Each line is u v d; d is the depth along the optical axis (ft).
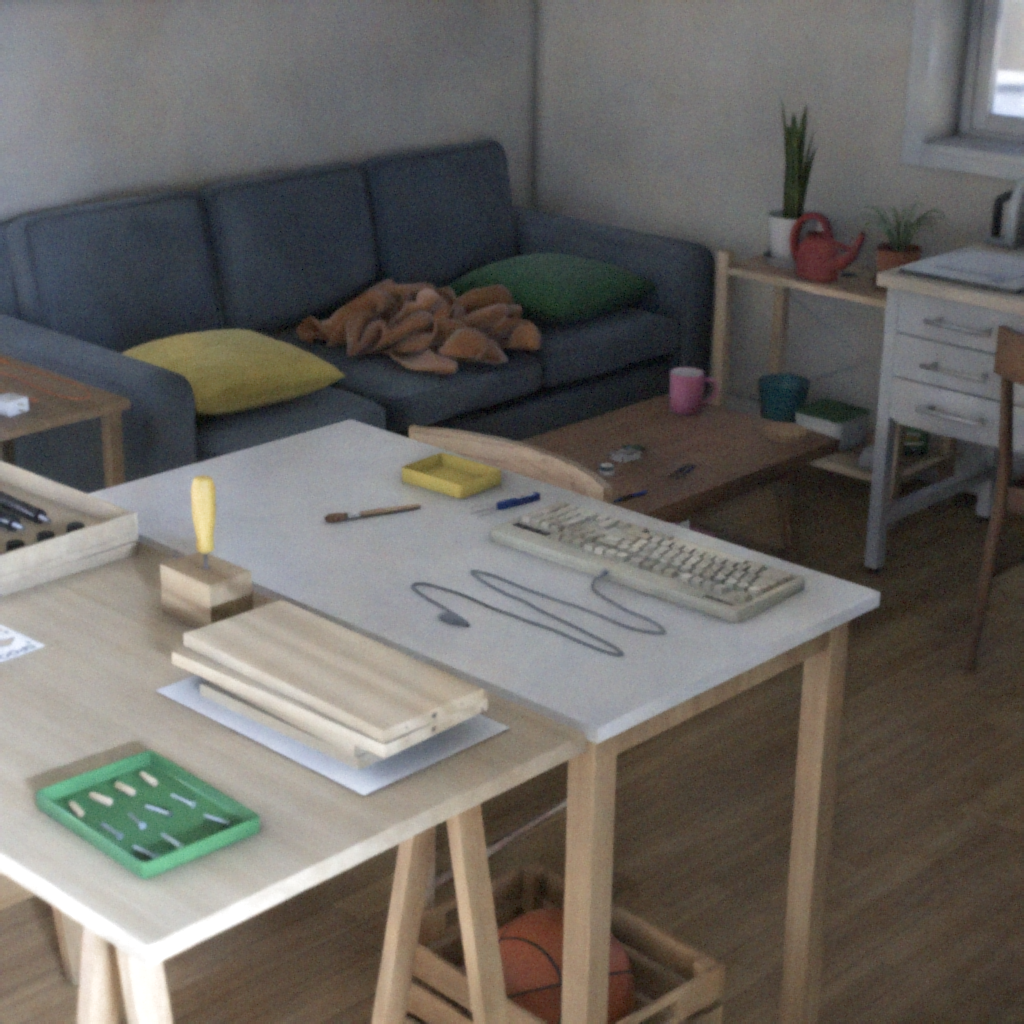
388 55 18.646
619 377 17.715
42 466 14.893
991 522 13.945
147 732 7.677
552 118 20.159
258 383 14.883
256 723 7.740
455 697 7.500
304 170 17.297
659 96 19.139
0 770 7.374
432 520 9.891
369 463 10.691
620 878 11.498
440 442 11.213
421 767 7.417
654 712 8.021
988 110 17.384
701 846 11.855
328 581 9.128
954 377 14.956
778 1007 10.324
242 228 16.703
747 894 11.356
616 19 19.273
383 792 7.252
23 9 15.725
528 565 9.347
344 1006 10.276
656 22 18.946
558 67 19.936
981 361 14.762
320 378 15.248
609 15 19.321
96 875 6.686
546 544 9.437
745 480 13.997
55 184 16.341
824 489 17.822
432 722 7.418
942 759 12.954
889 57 17.289
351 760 7.402
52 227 15.459
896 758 12.956
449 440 11.187
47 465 14.841
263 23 17.483
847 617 8.948
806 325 18.601
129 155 16.800
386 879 11.451
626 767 12.781
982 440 14.923
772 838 11.957
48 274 15.448
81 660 8.287
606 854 8.189
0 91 15.757
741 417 15.236
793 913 9.657
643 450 14.449
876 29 17.310
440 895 11.297
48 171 16.261
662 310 18.193
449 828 7.929
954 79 17.358
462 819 7.895
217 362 14.873
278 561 9.350
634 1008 9.990
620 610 8.860
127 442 14.026
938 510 17.352
